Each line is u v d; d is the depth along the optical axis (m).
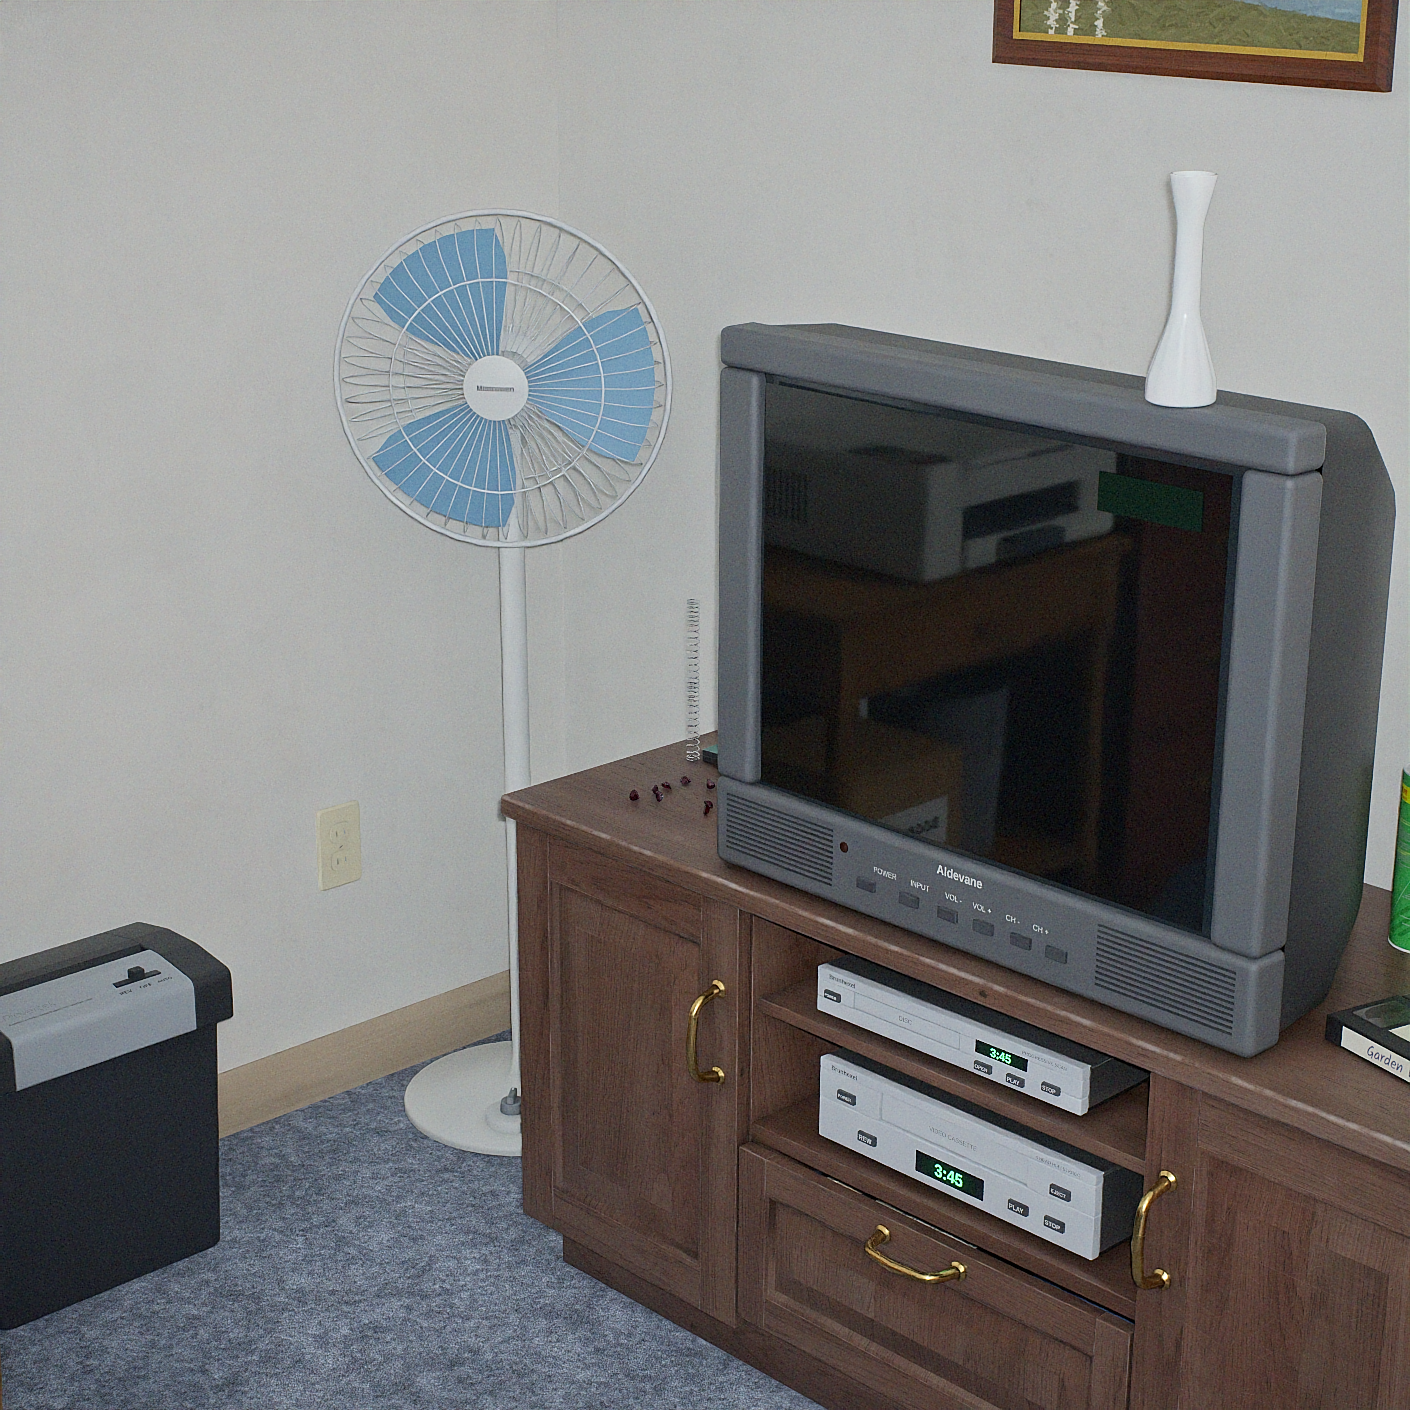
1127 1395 2.475
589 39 3.410
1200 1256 2.379
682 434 3.440
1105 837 2.375
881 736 2.554
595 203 3.468
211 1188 3.161
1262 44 2.678
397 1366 2.942
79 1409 2.859
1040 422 2.321
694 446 3.428
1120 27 2.799
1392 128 2.602
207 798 3.338
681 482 3.461
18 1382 2.909
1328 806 2.307
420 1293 3.091
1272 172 2.712
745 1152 2.801
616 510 3.567
